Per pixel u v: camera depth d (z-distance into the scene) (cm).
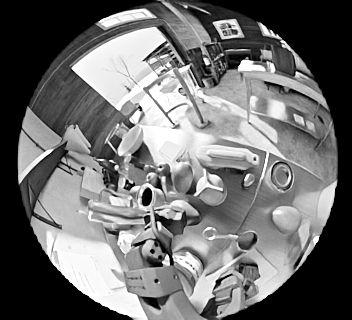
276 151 77.6
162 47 288.3
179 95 281.4
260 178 19.7
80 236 17.2
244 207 19.1
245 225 16.7
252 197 19.0
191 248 20.2
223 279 7.2
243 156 19.9
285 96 79.2
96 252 17.0
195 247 19.9
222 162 23.0
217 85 204.8
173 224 12.5
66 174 38.0
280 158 17.5
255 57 126.5
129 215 21.1
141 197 27.8
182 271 10.3
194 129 166.8
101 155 118.3
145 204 27.3
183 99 249.8
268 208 15.1
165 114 174.9
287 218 7.9
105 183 48.9
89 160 91.8
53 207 13.1
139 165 44.7
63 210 18.5
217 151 24.0
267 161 20.0
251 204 18.4
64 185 30.0
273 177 16.3
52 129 42.2
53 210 12.1
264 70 35.4
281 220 9.0
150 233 7.7
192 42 125.6
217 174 27.2
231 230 18.0
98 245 21.2
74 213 24.2
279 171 16.7
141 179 44.0
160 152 45.1
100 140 110.6
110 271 12.8
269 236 11.2
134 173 49.3
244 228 16.5
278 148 76.7
